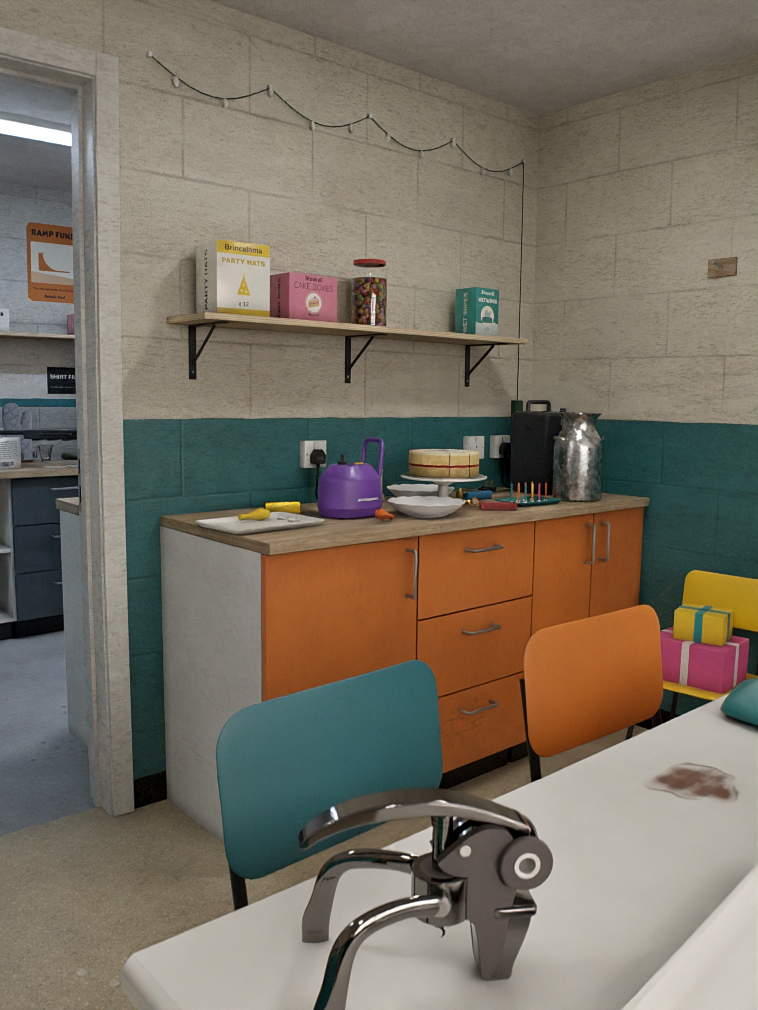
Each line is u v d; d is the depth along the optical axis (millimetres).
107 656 2347
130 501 2358
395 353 2935
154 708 2470
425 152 2930
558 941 717
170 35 2285
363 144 2753
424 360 3027
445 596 2426
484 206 3146
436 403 3088
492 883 649
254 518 2305
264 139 2512
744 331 2735
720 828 912
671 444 2967
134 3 2210
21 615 4107
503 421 3335
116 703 2374
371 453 2911
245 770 1007
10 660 3813
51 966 1752
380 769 1156
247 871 1005
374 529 2219
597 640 1464
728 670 2494
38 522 4117
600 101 3077
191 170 2371
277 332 2614
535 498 2906
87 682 2466
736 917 736
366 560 2218
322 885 699
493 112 3127
